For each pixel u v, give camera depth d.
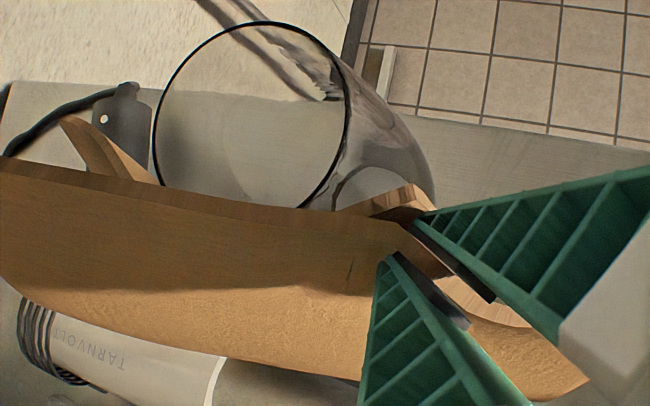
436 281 0.098
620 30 1.062
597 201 0.051
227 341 0.173
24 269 0.148
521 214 0.070
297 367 0.187
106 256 0.125
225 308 0.145
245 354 0.185
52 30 0.447
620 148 0.233
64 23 0.458
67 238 0.120
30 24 0.421
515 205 0.070
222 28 0.717
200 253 0.114
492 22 1.169
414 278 0.090
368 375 0.070
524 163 0.248
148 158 0.296
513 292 0.053
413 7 1.242
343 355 0.167
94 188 0.096
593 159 0.236
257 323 0.152
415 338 0.070
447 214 0.096
